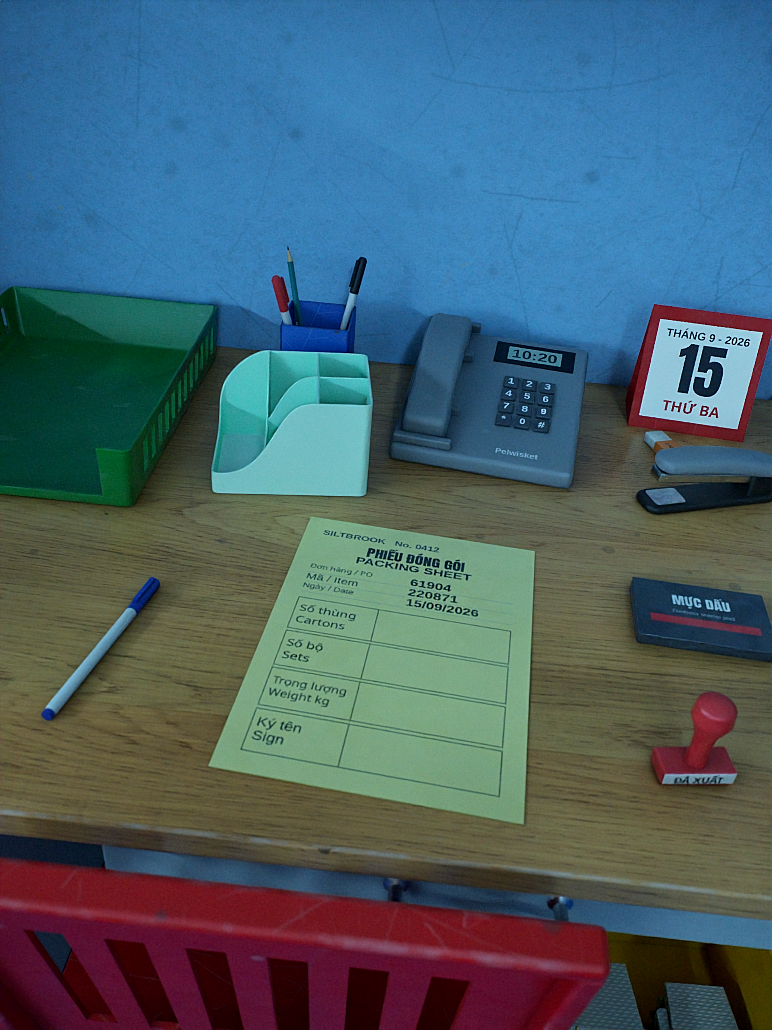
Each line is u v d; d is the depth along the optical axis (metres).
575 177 0.983
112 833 0.556
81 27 0.937
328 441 0.830
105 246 1.070
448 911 0.451
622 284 1.046
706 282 1.037
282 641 0.693
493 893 0.594
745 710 0.668
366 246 1.045
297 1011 0.765
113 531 0.795
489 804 0.581
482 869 0.546
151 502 0.836
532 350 1.011
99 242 1.068
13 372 1.022
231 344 1.130
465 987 0.792
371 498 0.867
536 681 0.678
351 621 0.717
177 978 0.562
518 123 0.956
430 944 0.439
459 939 0.441
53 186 1.034
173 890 0.450
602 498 0.896
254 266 1.070
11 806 0.556
